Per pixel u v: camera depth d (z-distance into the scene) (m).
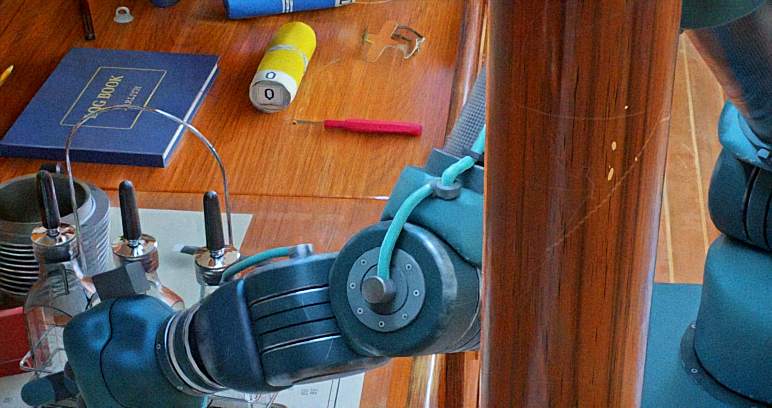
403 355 0.880
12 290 1.349
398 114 1.666
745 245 1.294
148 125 1.622
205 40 1.816
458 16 1.857
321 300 0.934
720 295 1.301
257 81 1.649
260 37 1.820
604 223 0.370
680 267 2.835
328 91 1.710
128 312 1.023
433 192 0.873
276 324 0.938
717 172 1.248
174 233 1.484
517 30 0.347
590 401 0.402
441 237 0.873
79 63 1.739
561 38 0.342
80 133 1.610
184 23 1.854
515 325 0.393
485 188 0.386
